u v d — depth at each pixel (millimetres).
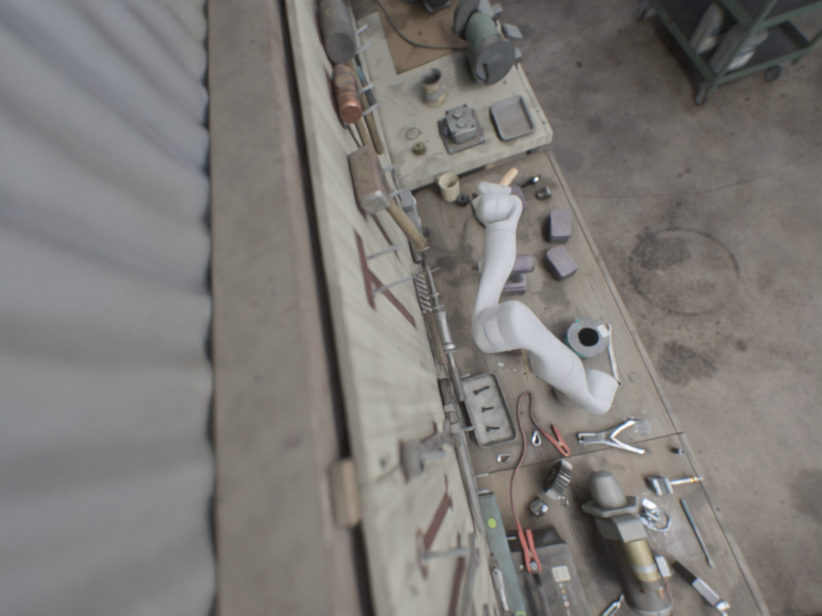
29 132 209
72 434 199
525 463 1087
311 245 354
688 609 900
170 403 258
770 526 1585
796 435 1660
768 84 2212
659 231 2095
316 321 313
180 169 333
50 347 192
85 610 177
